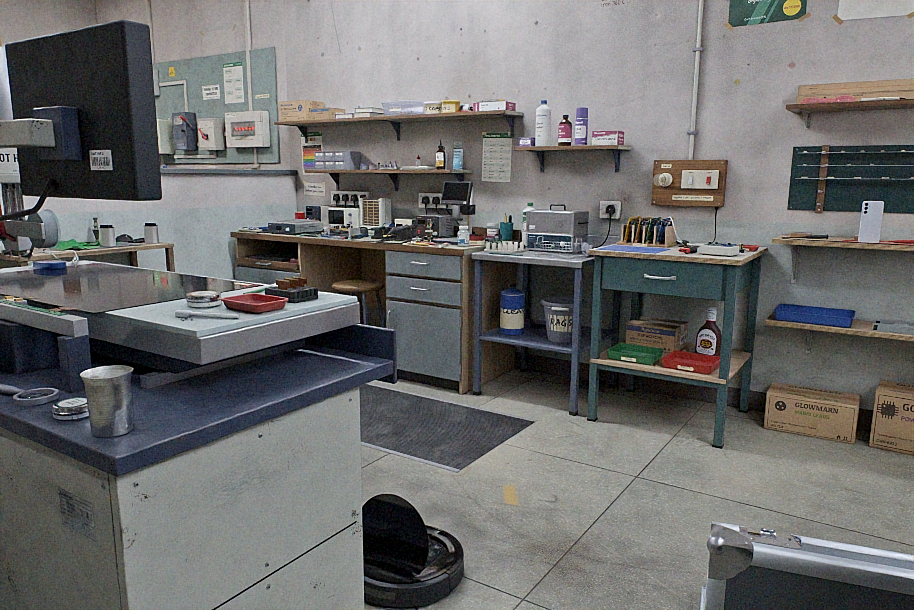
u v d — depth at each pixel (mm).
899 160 2839
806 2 2938
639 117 3407
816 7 2922
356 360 1457
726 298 2750
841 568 1102
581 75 3538
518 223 3874
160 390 1247
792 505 2367
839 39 2894
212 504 1125
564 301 3473
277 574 1268
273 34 4690
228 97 5007
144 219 3873
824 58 2935
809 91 2907
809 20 2943
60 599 1139
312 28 4489
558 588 1883
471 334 3555
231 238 4387
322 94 4530
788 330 3182
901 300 2917
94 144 1042
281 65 4694
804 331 3145
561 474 2601
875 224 2755
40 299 1414
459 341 3477
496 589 1875
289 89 4687
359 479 1439
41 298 1425
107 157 1028
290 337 1323
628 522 2244
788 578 1136
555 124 3658
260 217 4565
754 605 1164
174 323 1205
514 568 1977
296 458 1276
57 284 1605
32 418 1101
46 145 1038
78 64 1033
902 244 2676
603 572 1960
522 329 3508
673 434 3011
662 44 3293
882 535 2172
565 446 2870
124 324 1271
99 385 1003
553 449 2838
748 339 3231
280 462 1243
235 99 4970
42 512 1125
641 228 3217
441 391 3590
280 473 1246
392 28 4141
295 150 4746
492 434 2995
